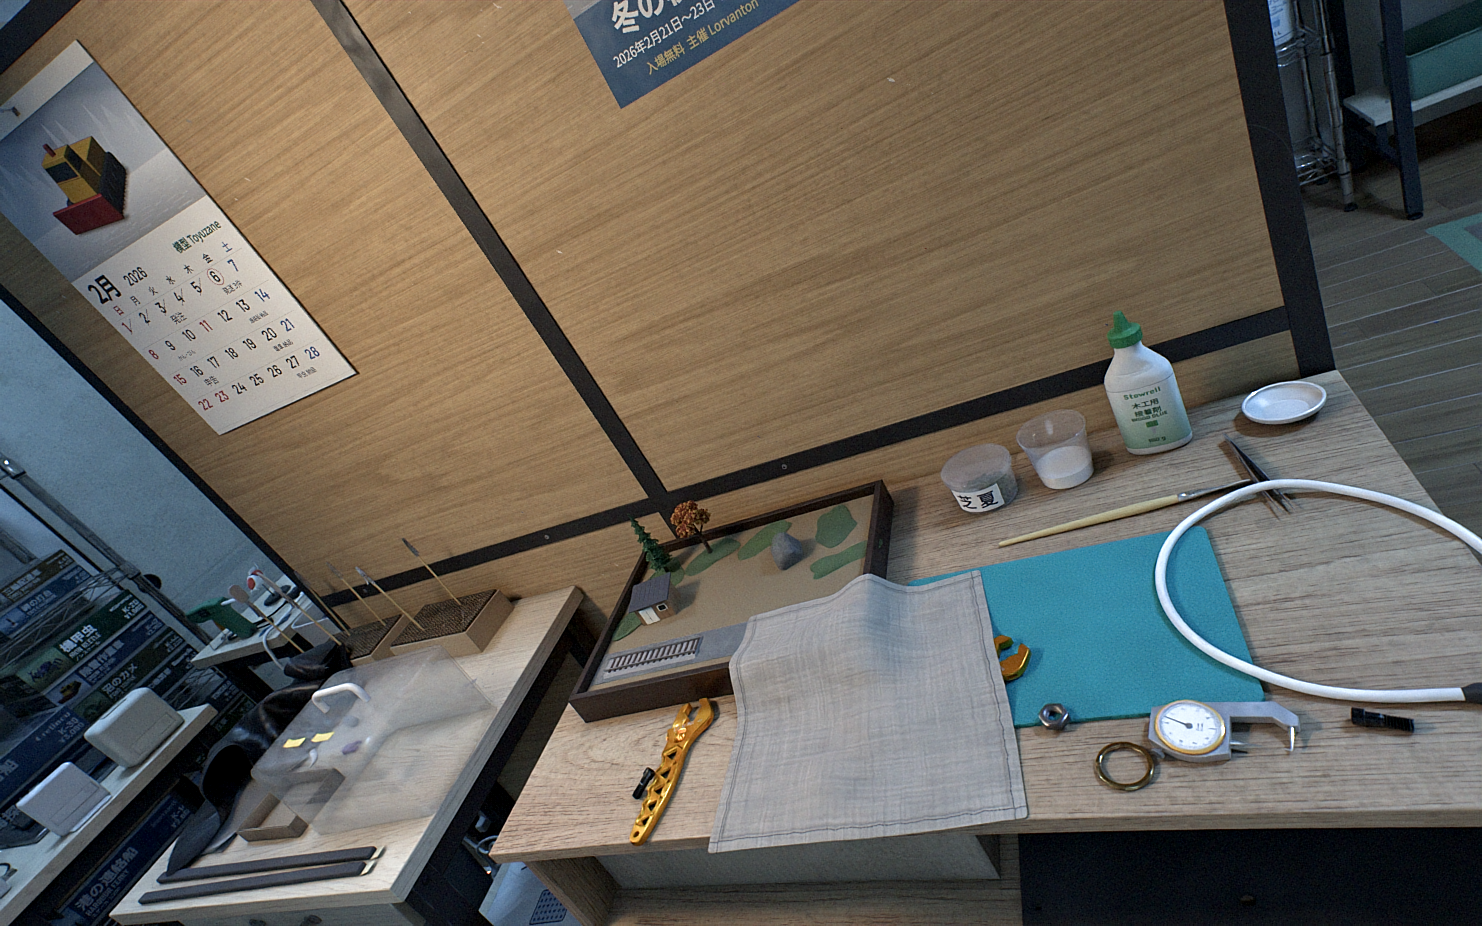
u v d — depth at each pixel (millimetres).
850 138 764
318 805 1042
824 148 775
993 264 797
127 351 1170
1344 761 493
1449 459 1572
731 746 734
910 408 909
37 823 1428
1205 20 656
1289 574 611
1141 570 672
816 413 943
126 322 1131
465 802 981
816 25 721
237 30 862
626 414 1015
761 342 908
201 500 2860
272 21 847
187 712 1547
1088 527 746
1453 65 2213
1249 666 554
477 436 1100
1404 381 1785
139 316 1119
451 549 1247
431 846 908
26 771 2049
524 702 1097
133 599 2355
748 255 854
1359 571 589
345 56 847
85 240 1067
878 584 772
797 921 755
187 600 2742
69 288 1128
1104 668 612
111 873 2133
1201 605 619
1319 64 2508
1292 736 511
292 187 950
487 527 1199
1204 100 685
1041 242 775
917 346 864
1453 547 573
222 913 999
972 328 838
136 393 1215
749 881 807
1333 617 569
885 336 867
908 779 615
